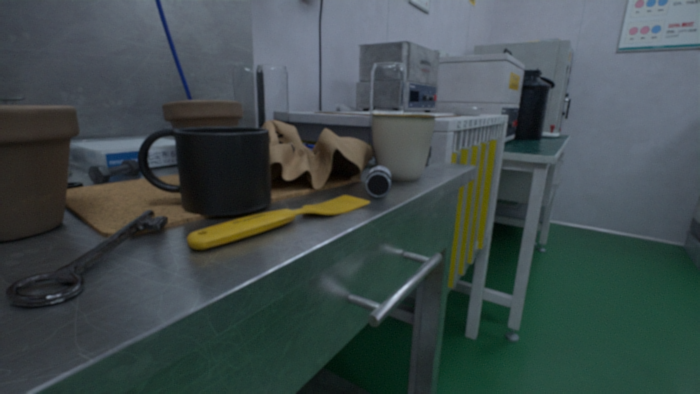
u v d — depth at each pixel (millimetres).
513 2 2694
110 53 639
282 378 277
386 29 1468
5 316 174
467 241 961
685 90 2266
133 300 190
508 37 2761
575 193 2727
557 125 2432
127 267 227
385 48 1003
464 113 988
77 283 195
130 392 174
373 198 407
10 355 148
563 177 2750
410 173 489
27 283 195
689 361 1303
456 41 2198
